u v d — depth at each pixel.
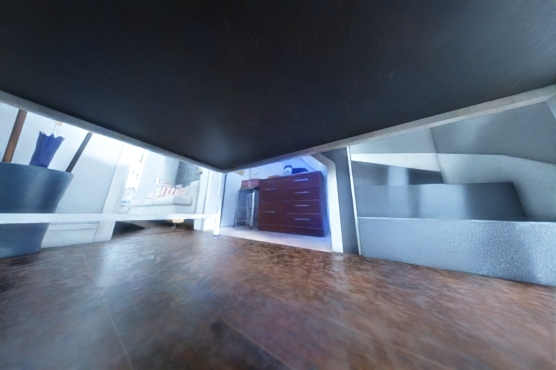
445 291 0.383
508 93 0.434
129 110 0.543
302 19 0.278
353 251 0.732
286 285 0.397
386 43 0.314
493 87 0.415
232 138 0.733
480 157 0.818
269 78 0.402
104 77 0.409
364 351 0.210
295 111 0.530
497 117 0.729
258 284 0.400
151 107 0.524
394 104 0.487
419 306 0.317
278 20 0.280
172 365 0.186
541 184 0.582
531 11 0.261
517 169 0.655
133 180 3.691
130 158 1.064
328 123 0.596
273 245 0.884
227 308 0.298
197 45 0.326
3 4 0.266
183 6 0.264
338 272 0.494
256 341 0.223
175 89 0.445
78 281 0.396
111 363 0.186
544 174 0.571
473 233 0.524
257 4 0.259
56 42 0.325
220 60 0.357
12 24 0.295
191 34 0.305
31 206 0.612
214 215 1.173
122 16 0.279
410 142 1.304
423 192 0.769
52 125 0.787
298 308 0.302
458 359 0.201
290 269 0.511
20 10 0.274
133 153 1.083
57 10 0.273
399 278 0.456
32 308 0.286
